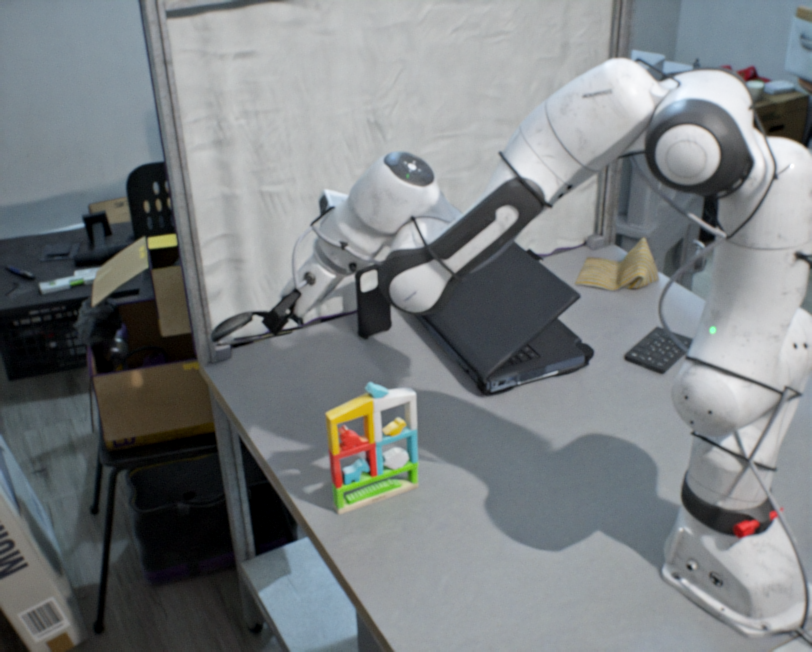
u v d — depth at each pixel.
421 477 1.660
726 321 1.229
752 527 1.351
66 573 2.458
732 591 1.383
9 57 3.458
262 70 1.776
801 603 1.399
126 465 2.193
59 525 2.672
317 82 1.841
